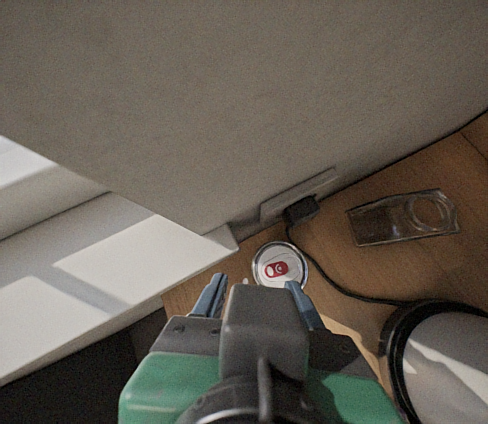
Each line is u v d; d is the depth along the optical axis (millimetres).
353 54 80
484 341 216
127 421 59
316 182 206
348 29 69
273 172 146
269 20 54
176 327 85
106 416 841
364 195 365
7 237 222
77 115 52
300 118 100
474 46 123
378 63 93
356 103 115
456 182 362
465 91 197
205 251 204
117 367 985
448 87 165
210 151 89
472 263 329
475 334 229
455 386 211
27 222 214
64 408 723
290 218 222
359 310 320
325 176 207
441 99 184
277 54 63
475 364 205
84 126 55
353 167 264
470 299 317
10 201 182
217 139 84
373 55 86
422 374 246
